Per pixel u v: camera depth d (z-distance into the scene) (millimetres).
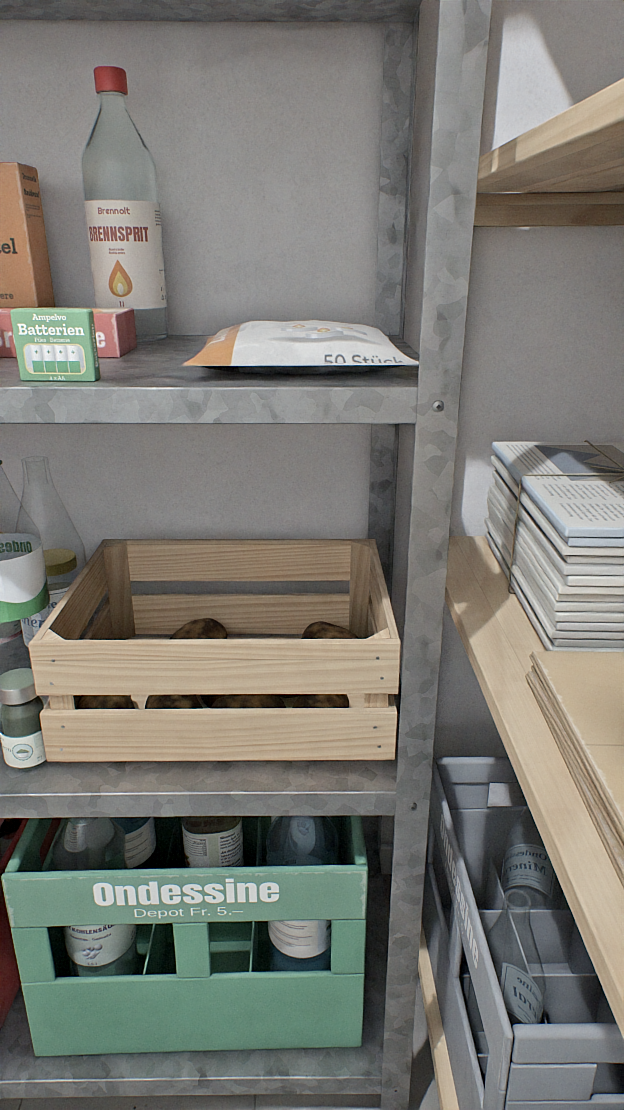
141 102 867
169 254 928
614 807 469
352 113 872
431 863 1076
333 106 869
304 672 723
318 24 839
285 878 811
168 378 621
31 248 822
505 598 820
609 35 845
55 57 850
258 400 586
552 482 755
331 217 913
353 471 1034
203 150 885
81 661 717
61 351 594
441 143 517
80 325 586
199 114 871
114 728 746
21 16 808
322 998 882
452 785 1062
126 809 738
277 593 1105
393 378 621
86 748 755
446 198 530
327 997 881
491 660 696
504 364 980
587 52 851
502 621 769
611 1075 859
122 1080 889
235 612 1000
